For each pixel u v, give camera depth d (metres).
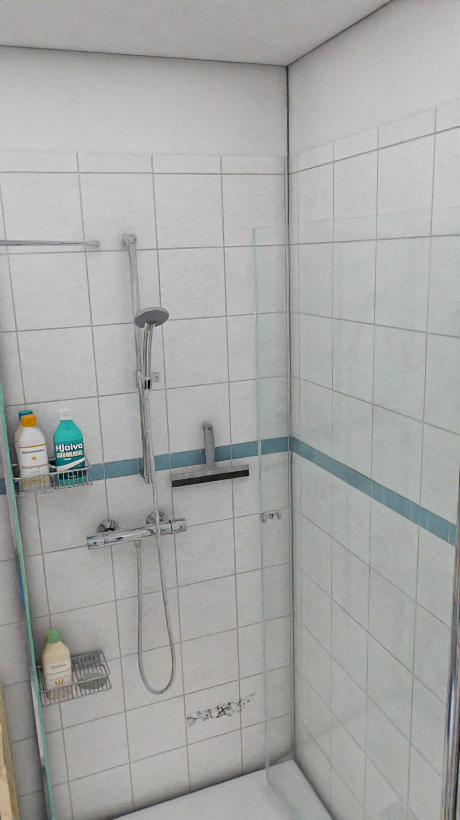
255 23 1.474
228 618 2.153
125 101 1.691
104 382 1.830
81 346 1.785
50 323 1.742
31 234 1.676
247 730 2.285
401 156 1.398
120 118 1.696
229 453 2.021
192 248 1.839
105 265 1.760
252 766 2.328
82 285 1.750
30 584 1.881
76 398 1.813
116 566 1.966
